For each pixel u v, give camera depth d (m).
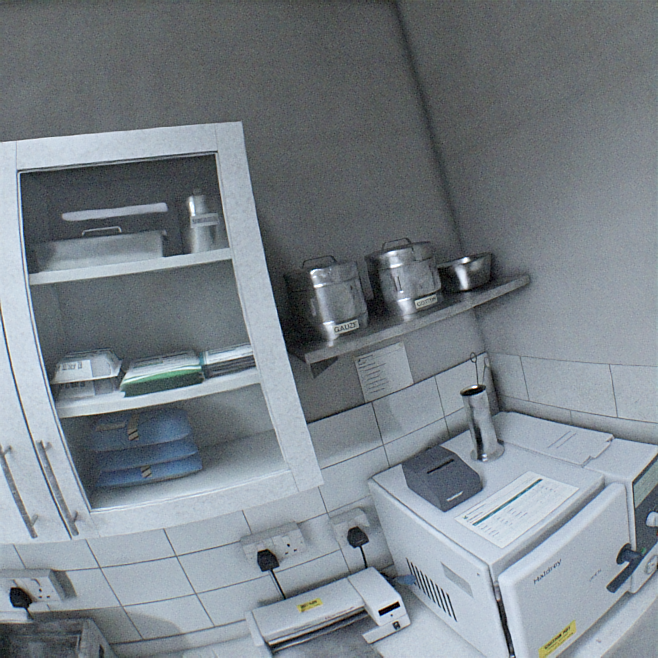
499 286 0.950
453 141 1.238
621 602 0.475
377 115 1.259
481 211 1.153
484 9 1.072
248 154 1.044
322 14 1.286
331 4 1.314
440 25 1.240
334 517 0.792
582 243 0.862
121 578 0.508
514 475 0.718
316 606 0.587
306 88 1.180
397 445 0.942
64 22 0.903
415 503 0.698
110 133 0.619
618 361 0.769
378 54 1.335
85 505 0.392
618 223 0.780
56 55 0.873
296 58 1.195
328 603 0.598
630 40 0.726
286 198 1.054
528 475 0.699
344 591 0.640
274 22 1.199
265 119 1.095
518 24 0.977
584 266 0.858
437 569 0.575
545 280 0.960
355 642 0.502
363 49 1.314
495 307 1.105
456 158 1.232
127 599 0.484
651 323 0.705
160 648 0.436
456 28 1.178
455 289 1.021
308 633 0.535
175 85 1.007
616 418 0.758
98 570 0.493
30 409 0.415
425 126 1.328
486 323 1.157
